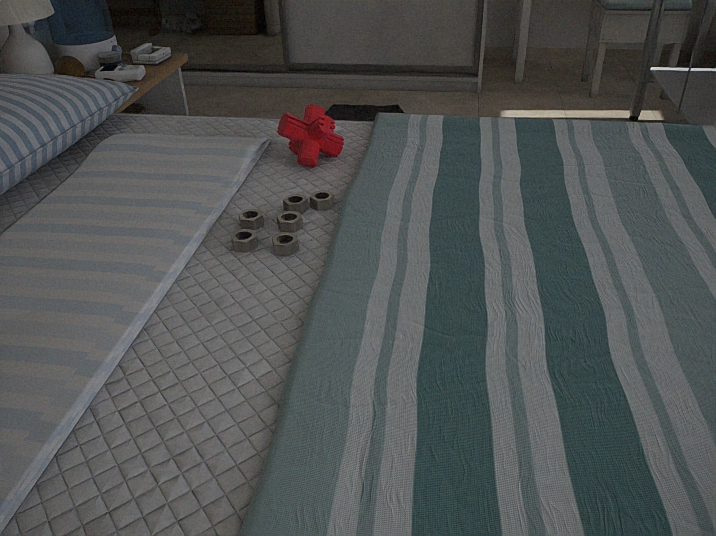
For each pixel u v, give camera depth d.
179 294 0.833
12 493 0.569
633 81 3.269
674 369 0.684
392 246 0.907
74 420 0.653
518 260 0.868
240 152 1.154
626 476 0.572
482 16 3.042
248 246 0.910
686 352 0.705
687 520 0.533
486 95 3.147
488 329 0.748
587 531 0.528
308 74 3.253
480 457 0.594
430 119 1.288
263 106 3.107
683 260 0.856
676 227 0.928
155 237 0.931
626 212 0.969
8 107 1.097
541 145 1.185
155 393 0.683
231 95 3.258
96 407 0.668
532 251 0.885
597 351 0.711
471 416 0.637
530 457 0.593
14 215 1.028
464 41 3.089
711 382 0.666
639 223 0.940
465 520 0.540
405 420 0.635
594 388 0.664
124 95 1.326
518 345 0.723
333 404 0.654
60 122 1.158
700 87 2.486
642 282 0.817
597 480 0.569
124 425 0.647
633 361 0.696
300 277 0.858
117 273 0.855
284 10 3.145
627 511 0.542
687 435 0.608
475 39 3.075
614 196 1.012
